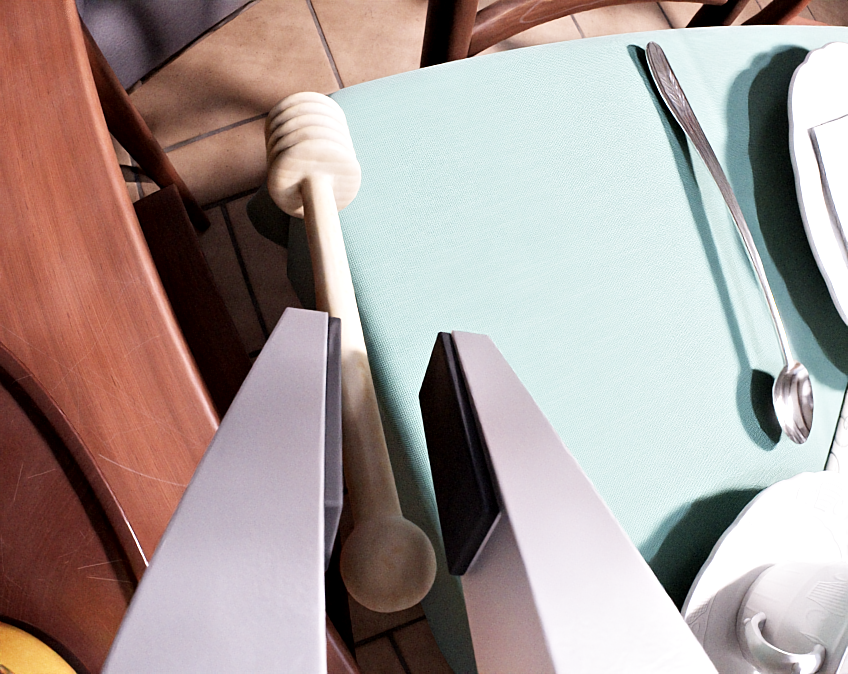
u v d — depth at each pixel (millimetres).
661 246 220
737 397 223
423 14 998
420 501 202
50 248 217
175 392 225
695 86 231
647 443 213
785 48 248
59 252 217
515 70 213
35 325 213
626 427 212
